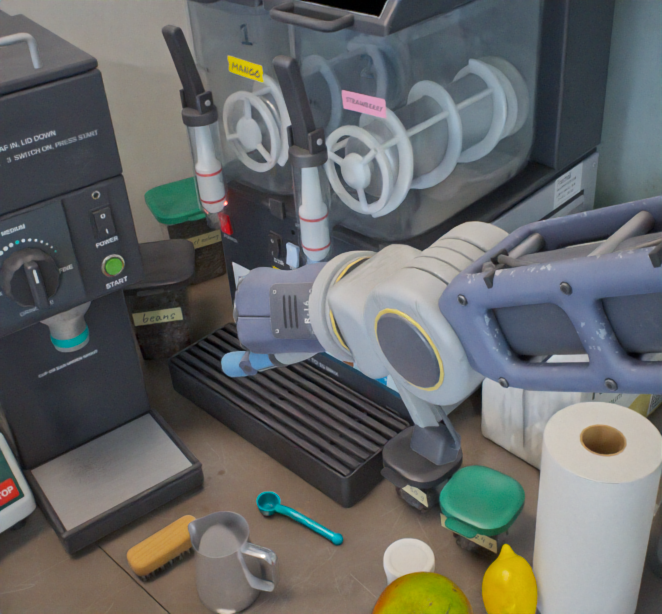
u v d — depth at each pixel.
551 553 0.924
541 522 0.928
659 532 0.992
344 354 0.516
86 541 1.093
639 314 0.328
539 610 0.989
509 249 0.408
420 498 1.090
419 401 0.529
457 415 1.267
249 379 1.363
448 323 0.412
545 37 1.128
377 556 1.070
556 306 0.363
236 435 1.266
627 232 0.352
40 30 1.003
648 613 0.978
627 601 0.938
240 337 0.581
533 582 0.958
